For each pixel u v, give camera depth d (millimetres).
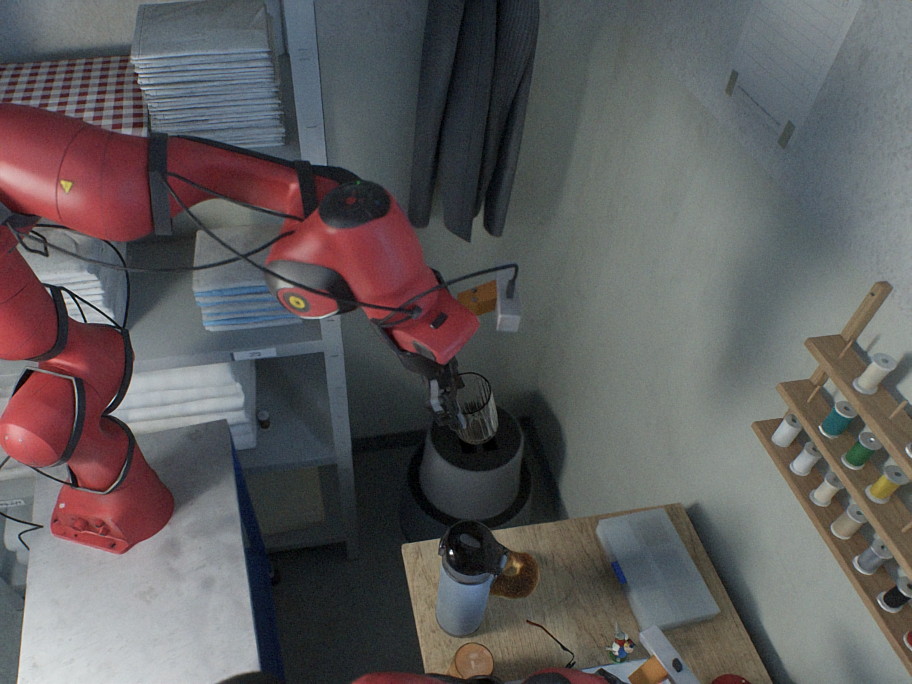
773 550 1104
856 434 901
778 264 1008
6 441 930
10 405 943
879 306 836
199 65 963
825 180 898
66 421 955
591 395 1769
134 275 1460
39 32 1198
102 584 1186
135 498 1179
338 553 2055
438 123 1325
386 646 1875
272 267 708
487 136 1356
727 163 1096
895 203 798
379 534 2099
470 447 2059
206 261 1322
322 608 1942
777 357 1036
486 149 1377
